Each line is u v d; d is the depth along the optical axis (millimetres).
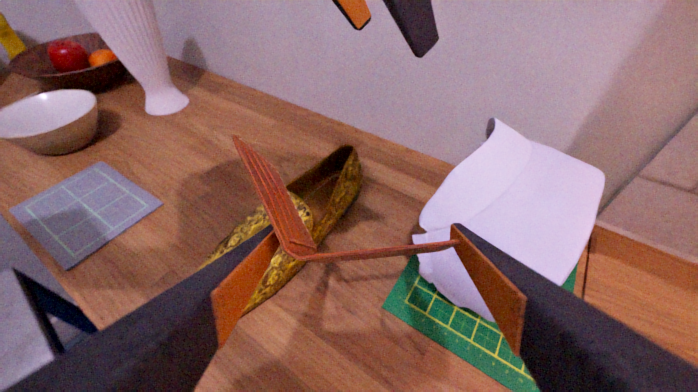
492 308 97
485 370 291
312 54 541
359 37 466
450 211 261
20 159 517
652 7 277
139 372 56
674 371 52
